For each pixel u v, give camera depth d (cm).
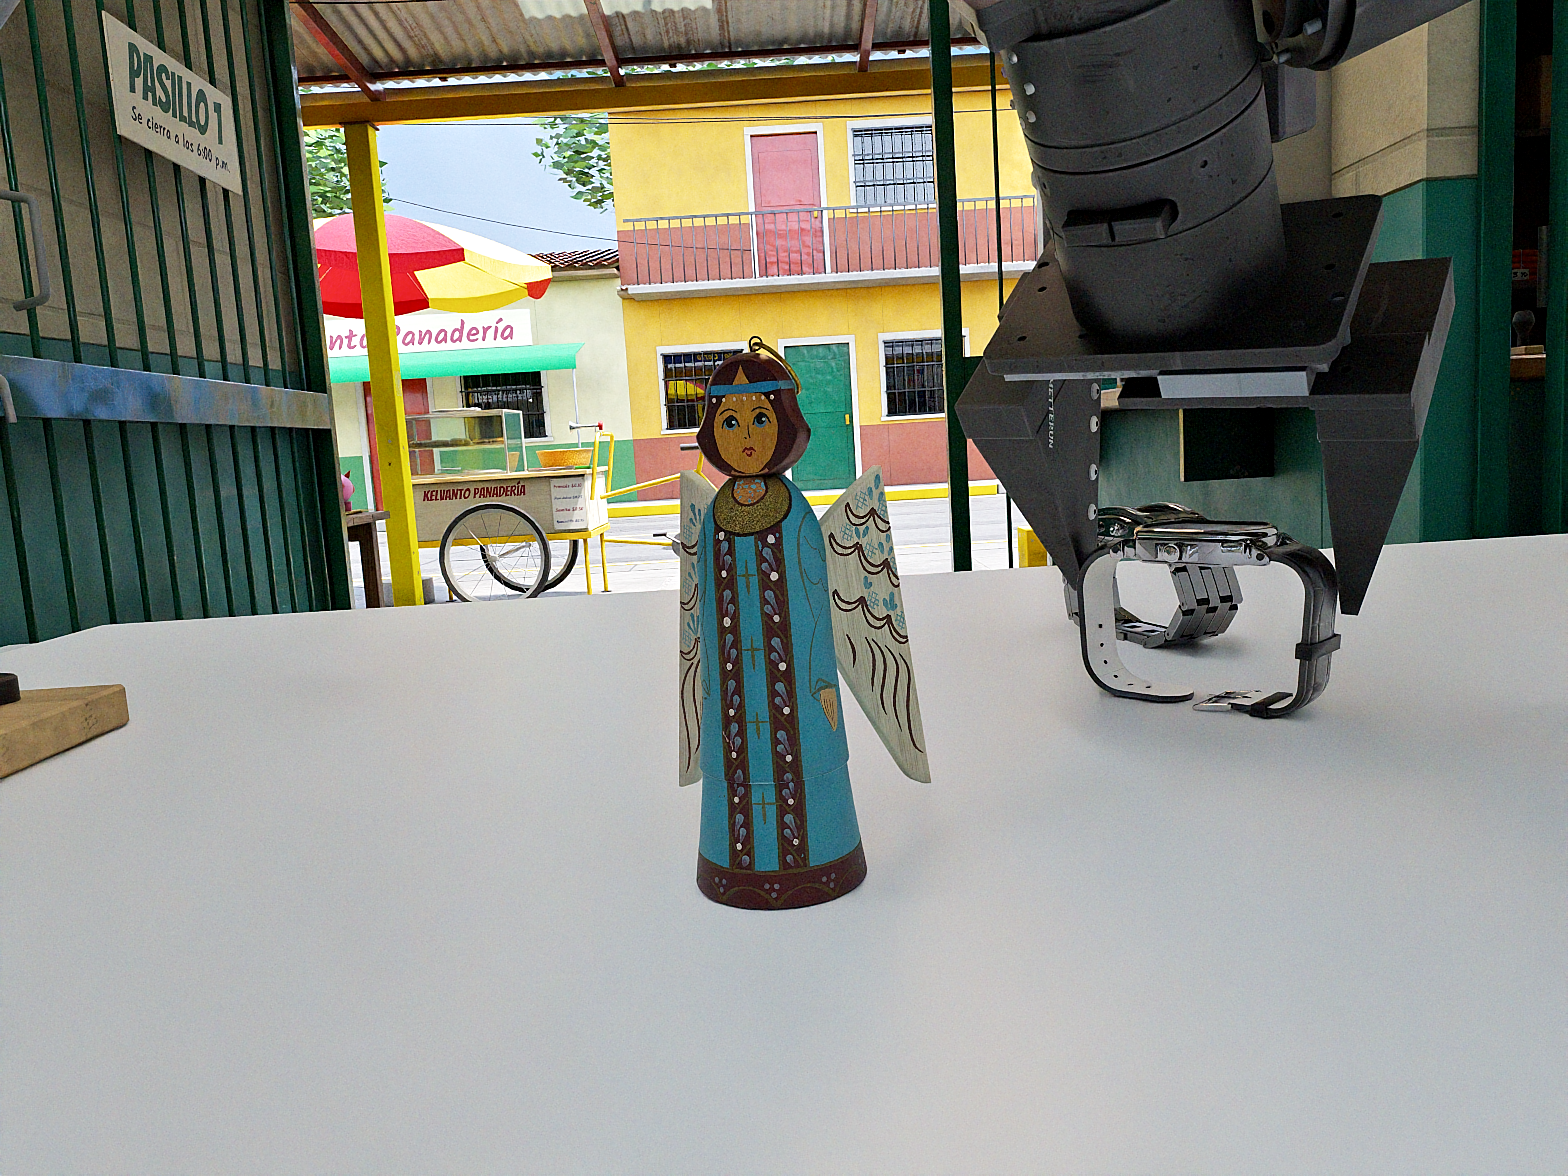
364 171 560.8
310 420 282.2
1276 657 45.5
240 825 32.0
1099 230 30.0
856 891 24.7
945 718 39.1
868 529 27.3
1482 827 26.2
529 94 559.9
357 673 54.2
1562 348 128.7
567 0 498.9
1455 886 23.1
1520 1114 15.7
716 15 521.8
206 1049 19.6
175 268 239.4
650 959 22.0
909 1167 15.3
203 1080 18.6
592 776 34.7
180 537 234.9
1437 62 128.3
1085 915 22.8
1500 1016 18.2
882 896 24.4
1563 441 129.8
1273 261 31.7
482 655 57.1
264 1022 20.5
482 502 661.3
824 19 530.5
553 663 53.8
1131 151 28.7
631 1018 19.8
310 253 291.2
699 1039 19.0
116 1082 18.7
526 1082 18.0
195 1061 19.2
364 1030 19.9
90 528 204.9
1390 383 29.9
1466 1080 16.5
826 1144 15.9
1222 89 28.0
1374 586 61.7
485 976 21.7
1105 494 267.9
